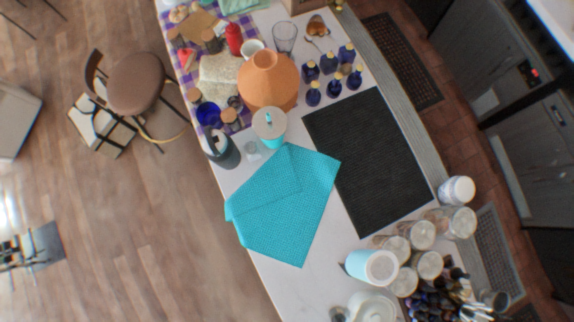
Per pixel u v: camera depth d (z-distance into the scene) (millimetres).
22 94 1965
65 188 2072
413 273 775
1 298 1890
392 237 798
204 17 1124
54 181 2084
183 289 1934
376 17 2331
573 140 1306
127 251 1982
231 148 838
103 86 1823
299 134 1034
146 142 2142
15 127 2003
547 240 1720
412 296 828
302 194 992
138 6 2405
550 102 1352
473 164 2093
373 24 2314
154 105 2198
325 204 986
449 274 842
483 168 2087
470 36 1765
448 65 2175
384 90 1075
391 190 985
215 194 2065
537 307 1853
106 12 2410
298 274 945
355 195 983
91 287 1917
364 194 984
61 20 2416
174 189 2072
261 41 1105
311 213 980
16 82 2281
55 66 2305
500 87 1719
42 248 1961
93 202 2052
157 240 2001
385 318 815
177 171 2098
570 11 1158
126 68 1435
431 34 2211
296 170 1008
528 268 1917
